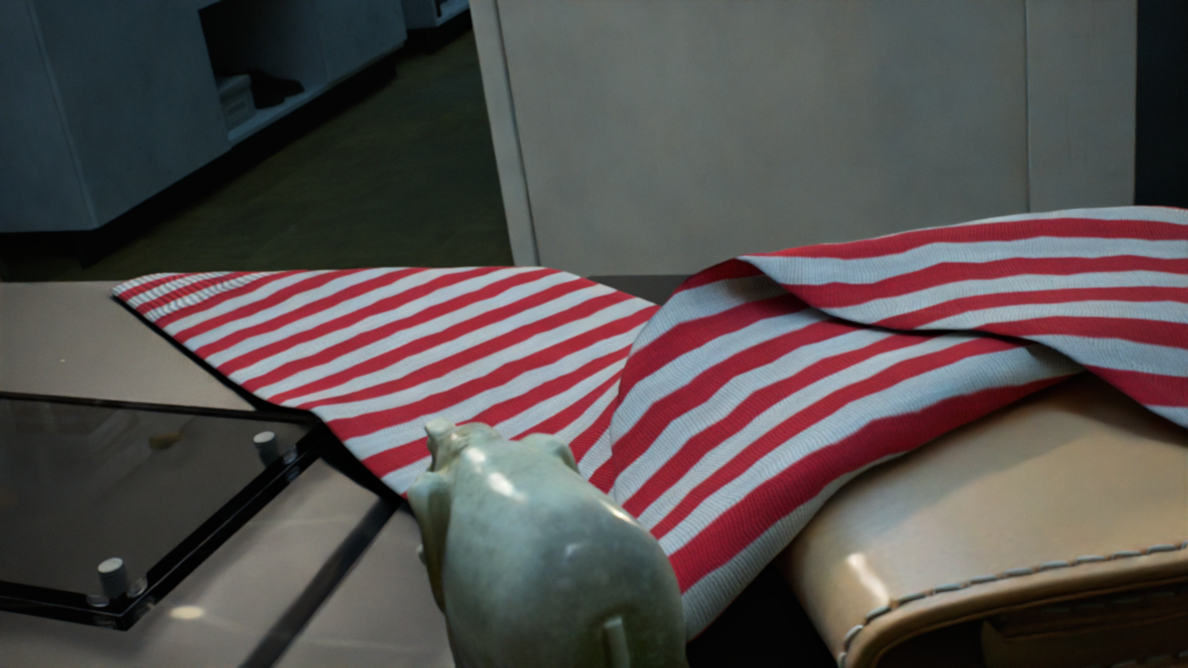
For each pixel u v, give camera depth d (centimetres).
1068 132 138.4
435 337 34.9
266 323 37.4
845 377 24.0
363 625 24.5
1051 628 19.5
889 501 21.6
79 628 25.6
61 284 44.0
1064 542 19.8
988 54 142.0
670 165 157.9
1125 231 27.8
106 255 346.1
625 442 26.1
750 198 156.6
